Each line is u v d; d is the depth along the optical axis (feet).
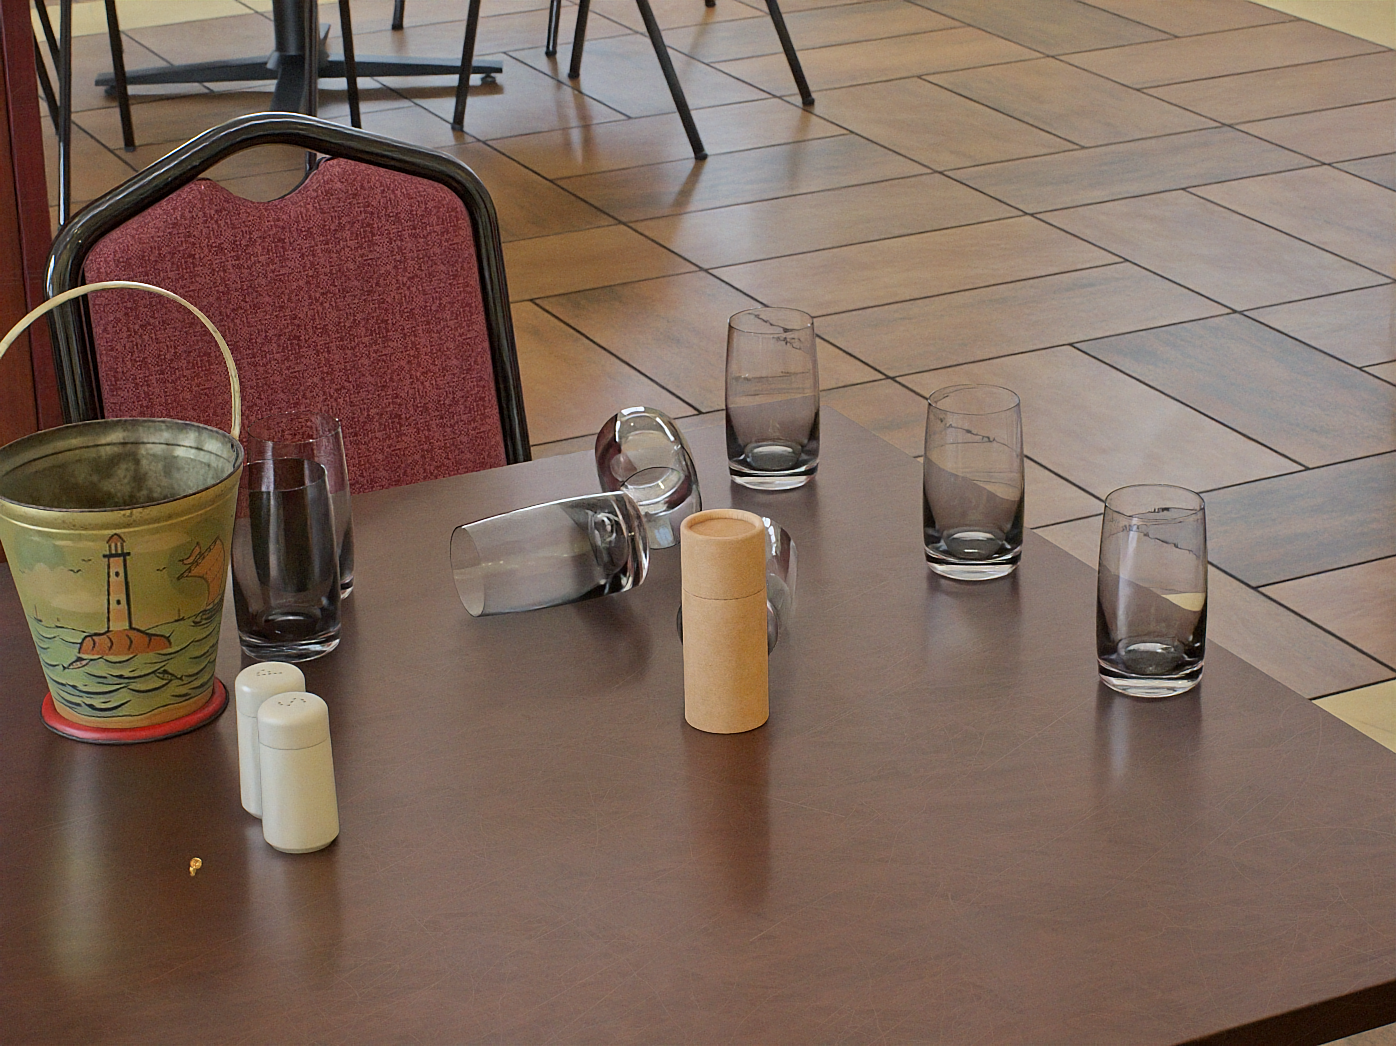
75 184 19.941
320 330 9.165
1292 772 6.708
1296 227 18.572
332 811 6.489
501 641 7.399
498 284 9.454
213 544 6.888
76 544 6.740
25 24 11.389
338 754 6.887
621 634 7.419
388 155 9.269
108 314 8.904
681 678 7.196
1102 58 22.161
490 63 21.920
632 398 16.230
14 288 11.695
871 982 5.973
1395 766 6.722
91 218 8.907
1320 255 18.090
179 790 6.749
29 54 11.428
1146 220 18.755
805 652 7.307
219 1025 5.884
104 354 8.921
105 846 6.528
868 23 23.206
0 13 11.348
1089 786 6.673
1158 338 16.876
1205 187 19.332
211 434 7.123
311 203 9.138
